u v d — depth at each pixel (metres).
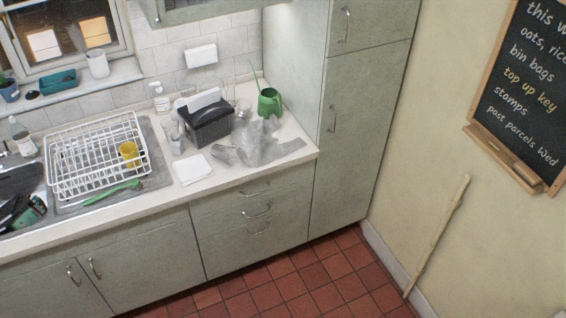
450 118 1.570
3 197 1.771
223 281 2.344
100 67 1.785
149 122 1.917
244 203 1.857
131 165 1.654
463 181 1.541
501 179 1.414
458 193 1.595
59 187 1.518
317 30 1.487
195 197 1.656
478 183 1.530
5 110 1.675
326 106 1.662
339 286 2.328
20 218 1.635
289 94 1.927
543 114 1.163
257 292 2.299
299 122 1.921
